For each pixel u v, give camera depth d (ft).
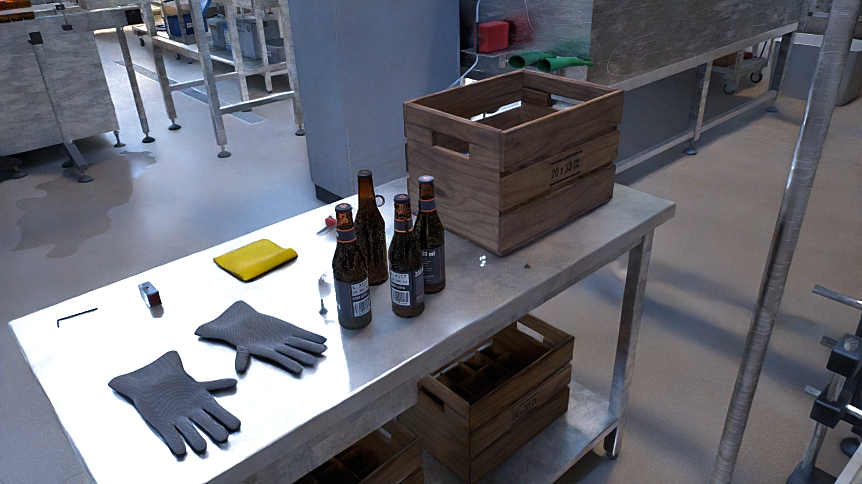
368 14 9.906
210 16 30.735
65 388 3.282
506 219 4.221
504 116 5.314
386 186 5.440
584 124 4.462
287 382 3.274
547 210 4.514
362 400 3.252
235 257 4.387
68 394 3.241
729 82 16.944
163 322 3.773
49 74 12.486
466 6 11.232
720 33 12.387
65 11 13.209
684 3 11.084
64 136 13.033
